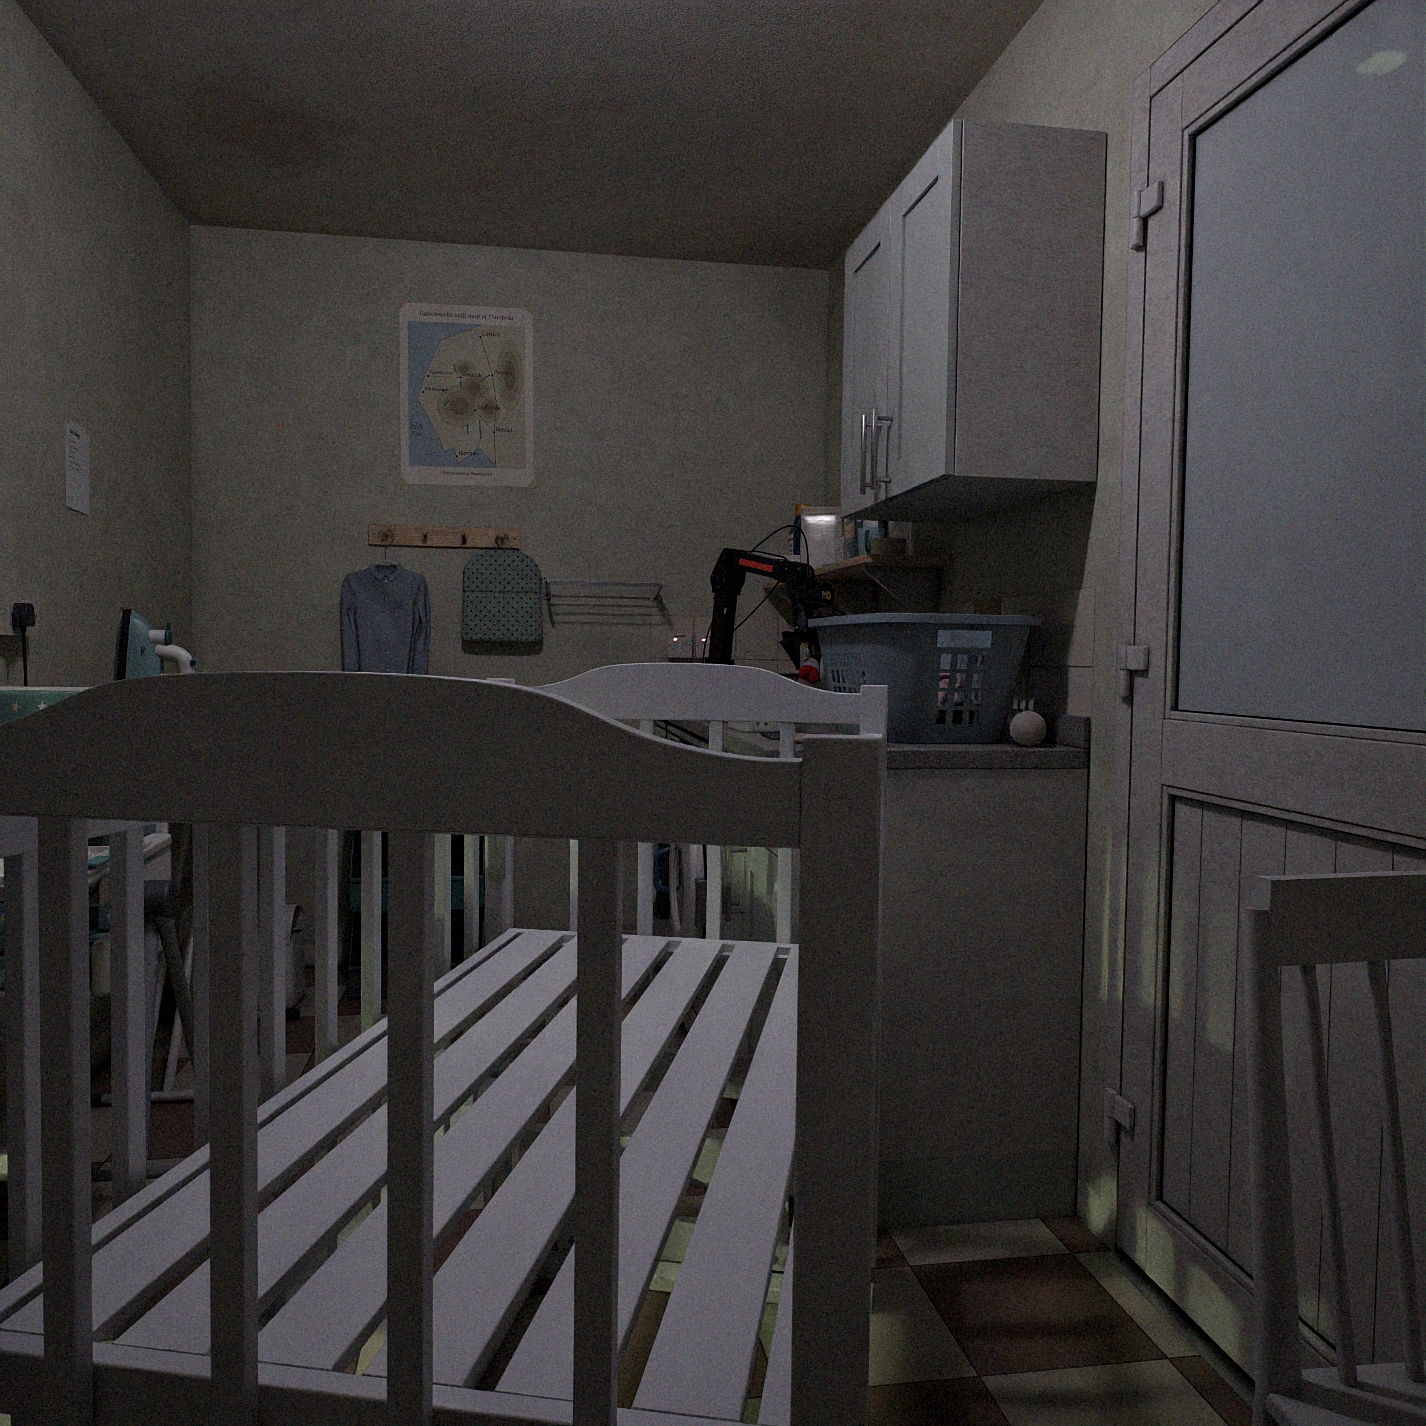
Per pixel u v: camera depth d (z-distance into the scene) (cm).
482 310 378.6
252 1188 72.0
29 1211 88.7
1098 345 208.5
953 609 279.2
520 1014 149.3
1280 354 161.9
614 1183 67.3
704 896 278.0
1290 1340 94.0
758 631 398.6
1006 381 206.0
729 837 64.9
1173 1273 183.8
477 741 67.2
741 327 393.1
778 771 64.3
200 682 69.9
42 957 72.6
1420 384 136.6
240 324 366.5
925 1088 209.5
